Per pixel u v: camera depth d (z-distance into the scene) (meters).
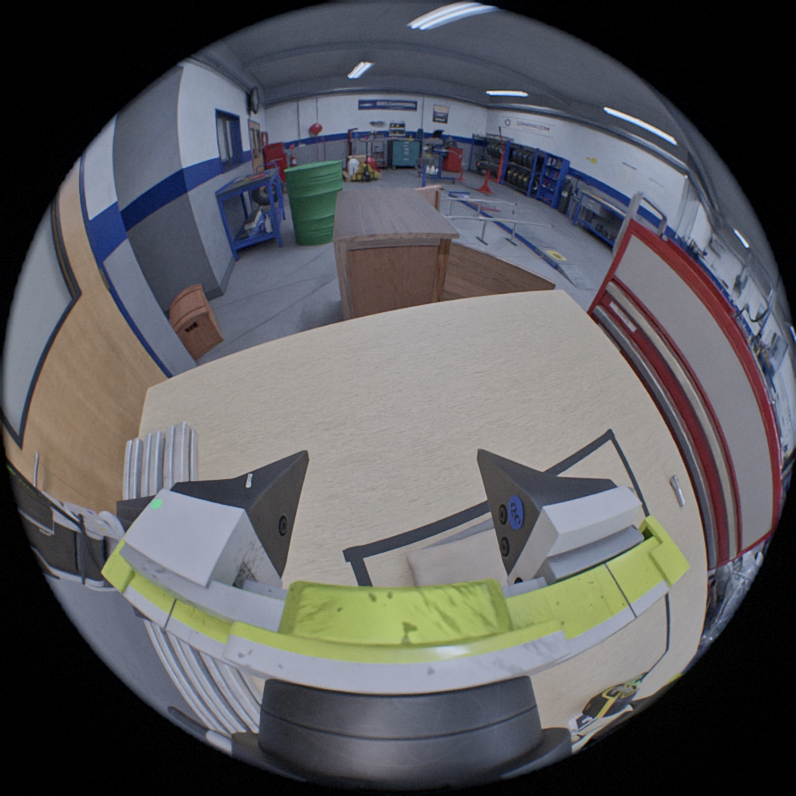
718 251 1.818
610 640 0.148
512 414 0.358
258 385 0.373
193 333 1.377
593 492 0.067
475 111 4.258
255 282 2.018
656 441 0.329
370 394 0.370
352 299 1.022
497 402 0.369
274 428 0.335
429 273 0.977
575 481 0.075
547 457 0.322
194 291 1.512
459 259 0.872
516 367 0.407
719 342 0.214
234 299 1.886
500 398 0.373
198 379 0.376
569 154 3.150
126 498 0.207
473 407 0.363
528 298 0.523
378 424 0.345
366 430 0.340
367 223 0.856
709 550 0.172
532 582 0.053
